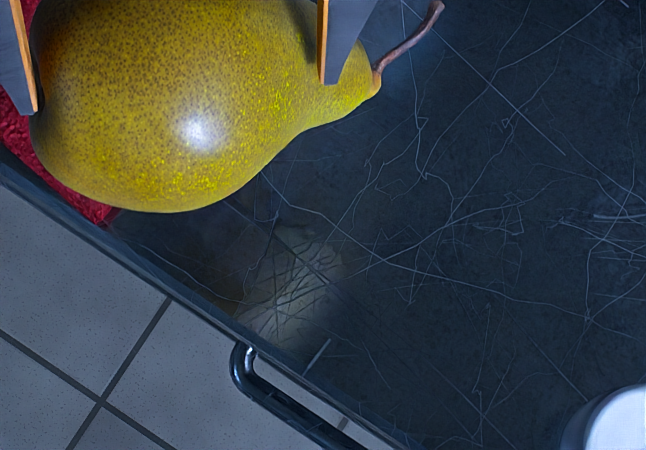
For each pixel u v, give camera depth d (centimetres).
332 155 70.5
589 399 67.4
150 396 153.2
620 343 69.3
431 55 71.3
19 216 155.9
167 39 43.7
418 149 70.6
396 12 71.6
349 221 70.0
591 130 70.8
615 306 69.5
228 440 152.6
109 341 154.0
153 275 69.9
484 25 71.6
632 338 69.3
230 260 69.7
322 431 80.0
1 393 153.0
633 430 61.6
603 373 69.0
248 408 153.1
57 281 154.9
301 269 69.6
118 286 154.9
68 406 152.9
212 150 44.7
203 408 153.0
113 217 69.9
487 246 69.9
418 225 70.0
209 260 69.7
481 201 70.2
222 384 153.4
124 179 45.0
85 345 153.9
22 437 152.4
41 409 152.8
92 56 43.8
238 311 69.3
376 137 70.7
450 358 69.1
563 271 69.8
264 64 45.0
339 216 70.0
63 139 44.7
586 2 71.8
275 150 46.7
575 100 71.1
